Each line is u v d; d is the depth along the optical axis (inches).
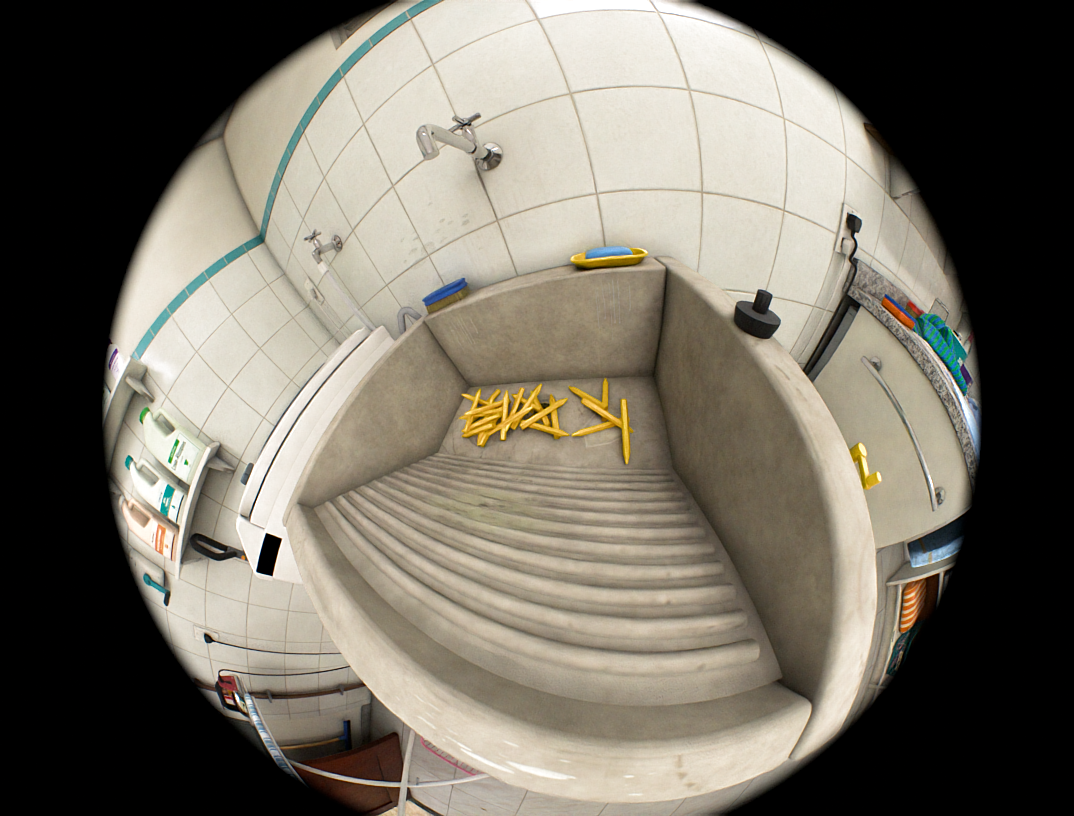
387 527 6.71
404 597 3.63
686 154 4.06
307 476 6.62
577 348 15.81
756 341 3.73
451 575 4.62
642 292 10.70
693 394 8.38
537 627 3.27
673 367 11.11
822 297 5.58
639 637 2.56
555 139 5.39
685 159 4.39
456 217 10.54
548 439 15.45
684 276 7.51
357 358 12.83
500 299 13.19
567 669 2.13
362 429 10.67
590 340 14.90
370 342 13.90
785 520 2.17
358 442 10.32
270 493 5.33
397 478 11.86
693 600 2.98
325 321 20.32
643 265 9.55
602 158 6.09
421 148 2.81
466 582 4.43
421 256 13.37
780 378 2.88
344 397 11.90
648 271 9.45
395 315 19.43
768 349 3.43
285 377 15.74
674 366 10.90
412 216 10.03
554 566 5.23
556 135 5.13
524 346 16.65
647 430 13.45
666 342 11.95
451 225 11.10
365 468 10.66
